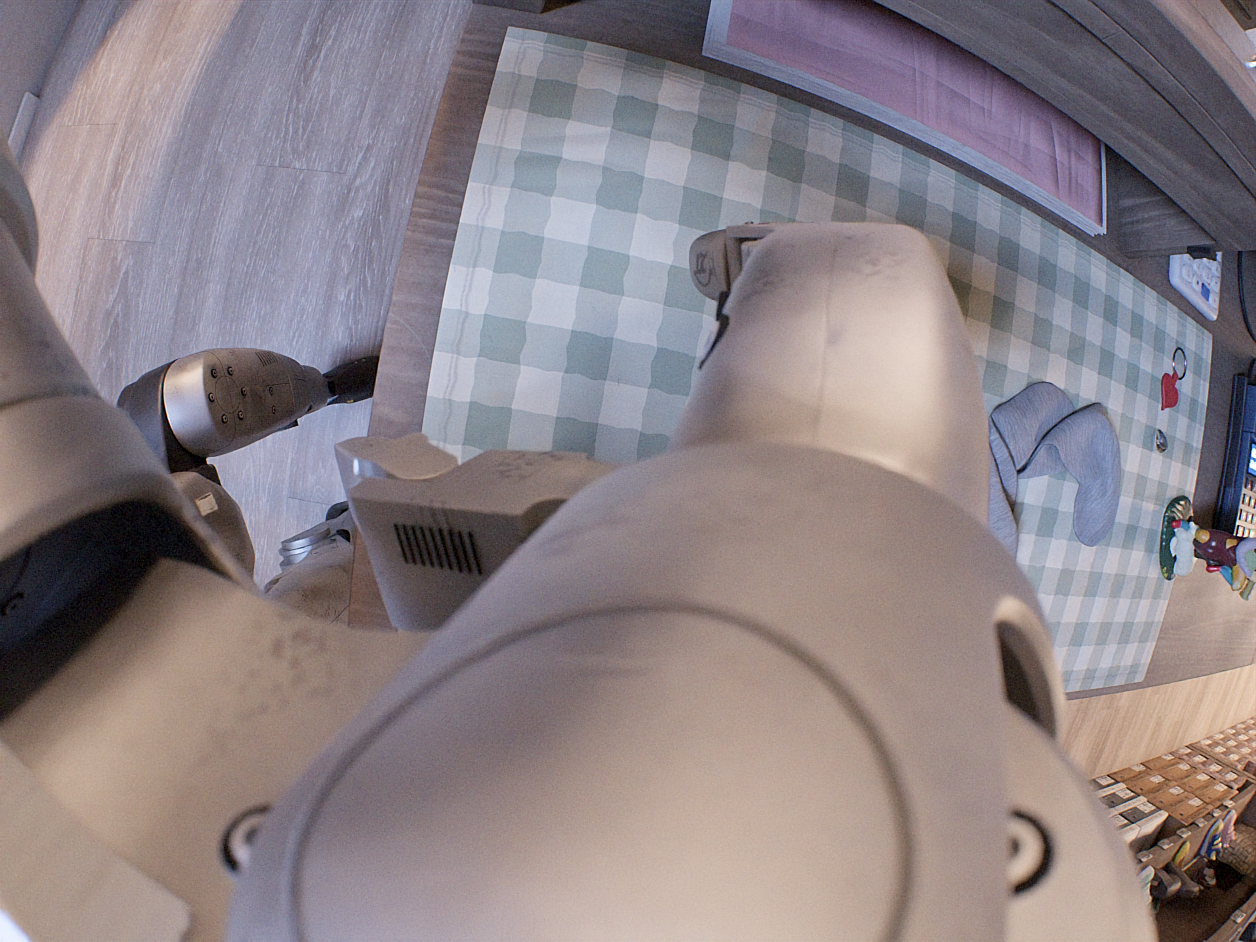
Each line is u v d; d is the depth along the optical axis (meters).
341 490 1.167
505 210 0.312
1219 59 0.146
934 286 0.076
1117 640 0.458
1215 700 2.047
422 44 1.078
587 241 0.322
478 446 0.325
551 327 0.325
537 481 0.097
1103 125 0.242
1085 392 0.408
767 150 0.335
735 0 0.303
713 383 0.076
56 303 0.977
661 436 0.343
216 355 0.495
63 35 0.860
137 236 1.007
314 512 1.161
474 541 0.093
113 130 0.952
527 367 0.325
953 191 0.362
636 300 0.331
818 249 0.091
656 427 0.342
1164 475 0.446
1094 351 0.406
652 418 0.341
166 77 0.963
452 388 0.318
